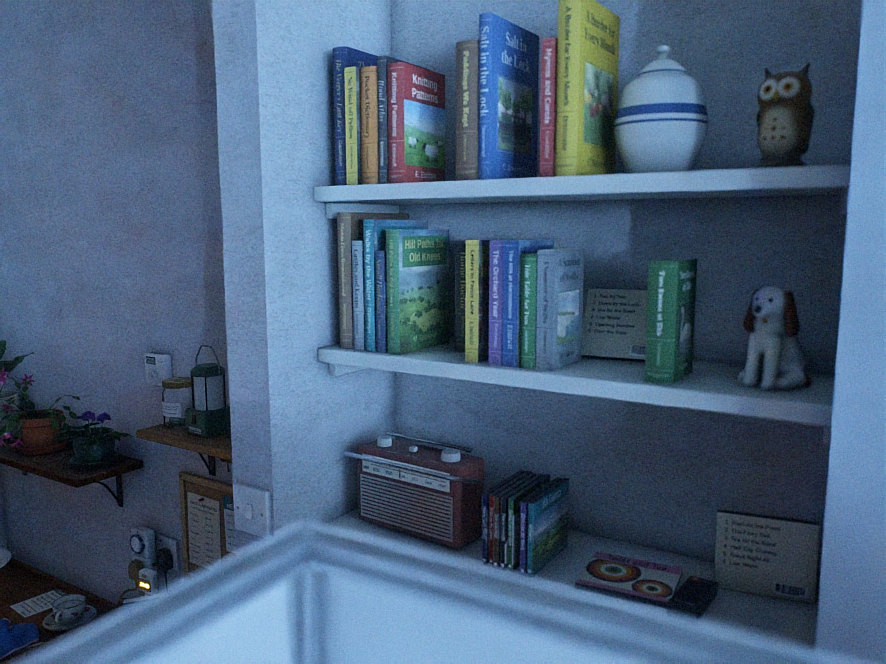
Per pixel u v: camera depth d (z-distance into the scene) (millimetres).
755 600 1116
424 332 1340
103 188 2037
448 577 436
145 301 1996
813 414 917
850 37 1053
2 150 2292
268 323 1250
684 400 1002
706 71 1162
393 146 1232
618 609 399
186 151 1837
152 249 1954
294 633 506
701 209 1191
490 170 1142
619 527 1333
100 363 2144
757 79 1124
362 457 1342
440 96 1305
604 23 1118
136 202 1967
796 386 1003
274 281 1254
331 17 1323
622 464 1315
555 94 1075
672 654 374
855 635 811
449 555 1272
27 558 2512
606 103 1149
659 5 1188
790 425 1157
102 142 2015
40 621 2125
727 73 1146
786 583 1115
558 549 1272
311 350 1344
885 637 795
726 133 1157
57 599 2117
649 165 1064
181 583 429
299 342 1316
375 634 495
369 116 1253
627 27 1219
